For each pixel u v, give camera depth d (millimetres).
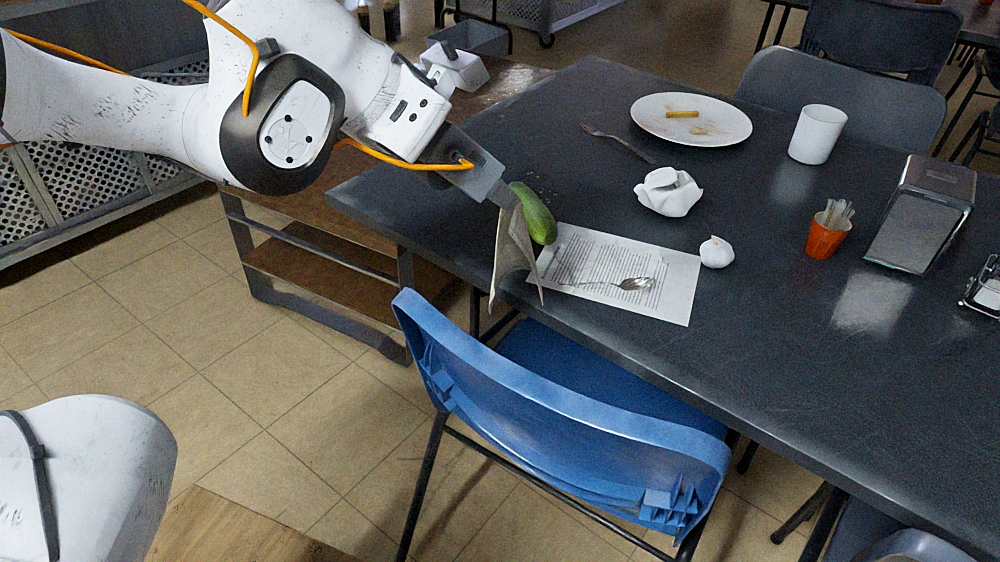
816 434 697
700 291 882
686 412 1064
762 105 1504
